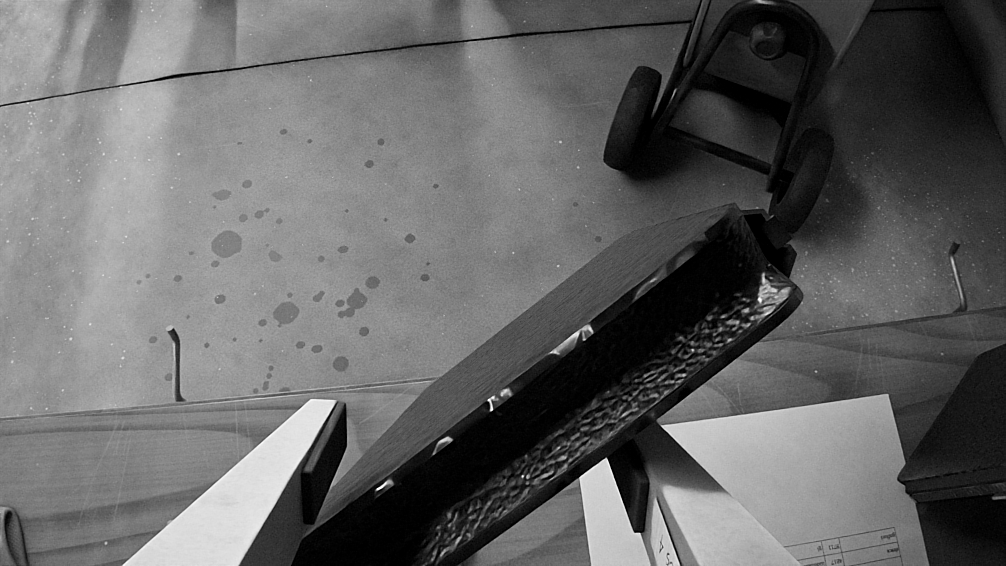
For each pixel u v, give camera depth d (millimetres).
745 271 125
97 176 1494
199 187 1476
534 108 1524
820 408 438
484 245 1411
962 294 474
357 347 1342
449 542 127
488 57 1576
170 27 1638
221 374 1328
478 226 1426
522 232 1419
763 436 433
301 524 121
